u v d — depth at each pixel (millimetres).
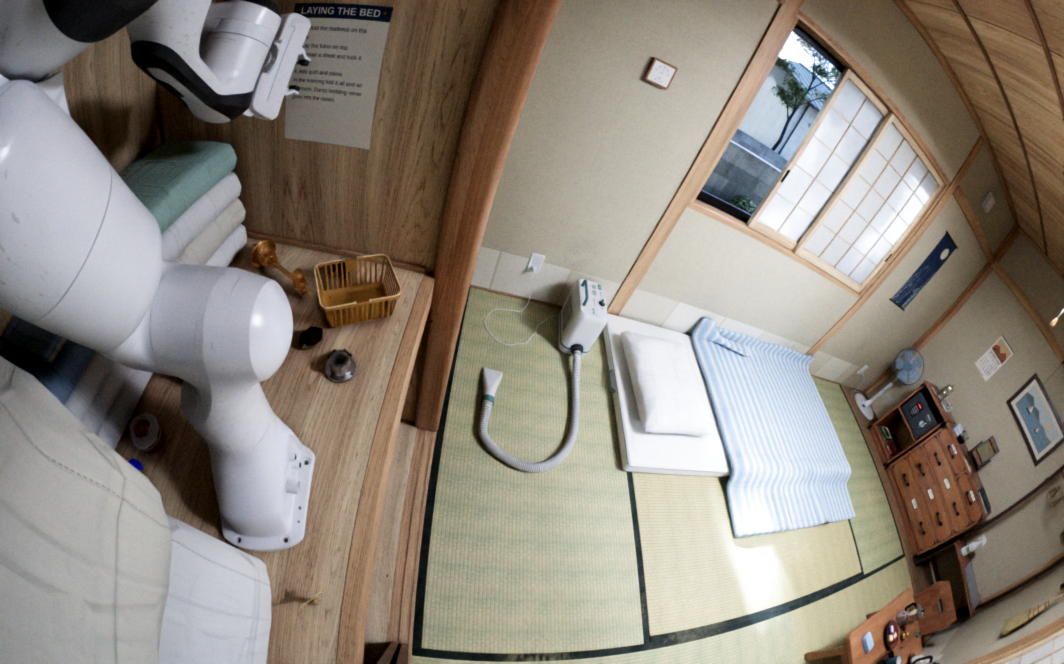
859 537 1769
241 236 696
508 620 1059
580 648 1050
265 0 238
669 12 1036
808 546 1620
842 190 1566
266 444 397
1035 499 946
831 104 1251
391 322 758
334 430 566
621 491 1549
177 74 167
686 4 1000
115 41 201
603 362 2037
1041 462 987
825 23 926
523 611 1096
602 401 1853
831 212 1707
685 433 1721
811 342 2493
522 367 1826
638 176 1606
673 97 1314
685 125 1406
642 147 1497
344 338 690
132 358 191
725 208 1821
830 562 1579
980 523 1425
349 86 544
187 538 227
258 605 267
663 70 1212
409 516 1193
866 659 867
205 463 427
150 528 132
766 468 1710
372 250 838
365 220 775
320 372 623
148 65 132
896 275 1957
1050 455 910
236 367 245
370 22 456
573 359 1881
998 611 759
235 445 344
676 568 1366
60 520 57
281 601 359
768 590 1383
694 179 1591
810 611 1335
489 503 1334
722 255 1930
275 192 689
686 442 1750
